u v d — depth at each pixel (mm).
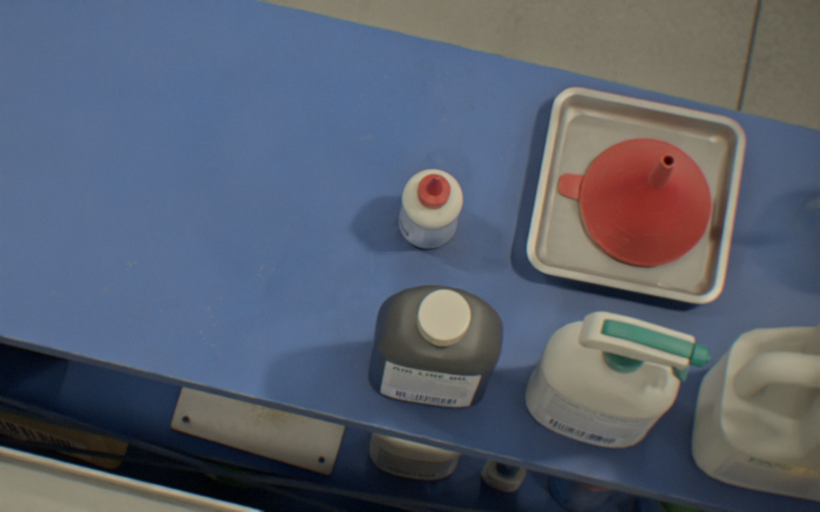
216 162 1918
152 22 1954
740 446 1703
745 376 1657
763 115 2878
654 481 1841
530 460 1846
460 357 1681
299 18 1955
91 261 1894
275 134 1925
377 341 1711
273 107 1932
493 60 1944
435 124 1928
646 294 1886
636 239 1867
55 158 1920
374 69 1942
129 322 1879
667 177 1807
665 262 1882
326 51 1946
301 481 2232
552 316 1880
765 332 1722
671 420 1855
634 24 2913
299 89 1937
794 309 1882
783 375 1624
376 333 1714
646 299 1884
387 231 1901
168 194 1911
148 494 1839
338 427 2236
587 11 2918
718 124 1905
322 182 1913
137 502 1837
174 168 1917
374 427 1858
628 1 2922
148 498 1838
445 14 2917
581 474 1843
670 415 1856
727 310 1881
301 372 1867
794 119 2876
